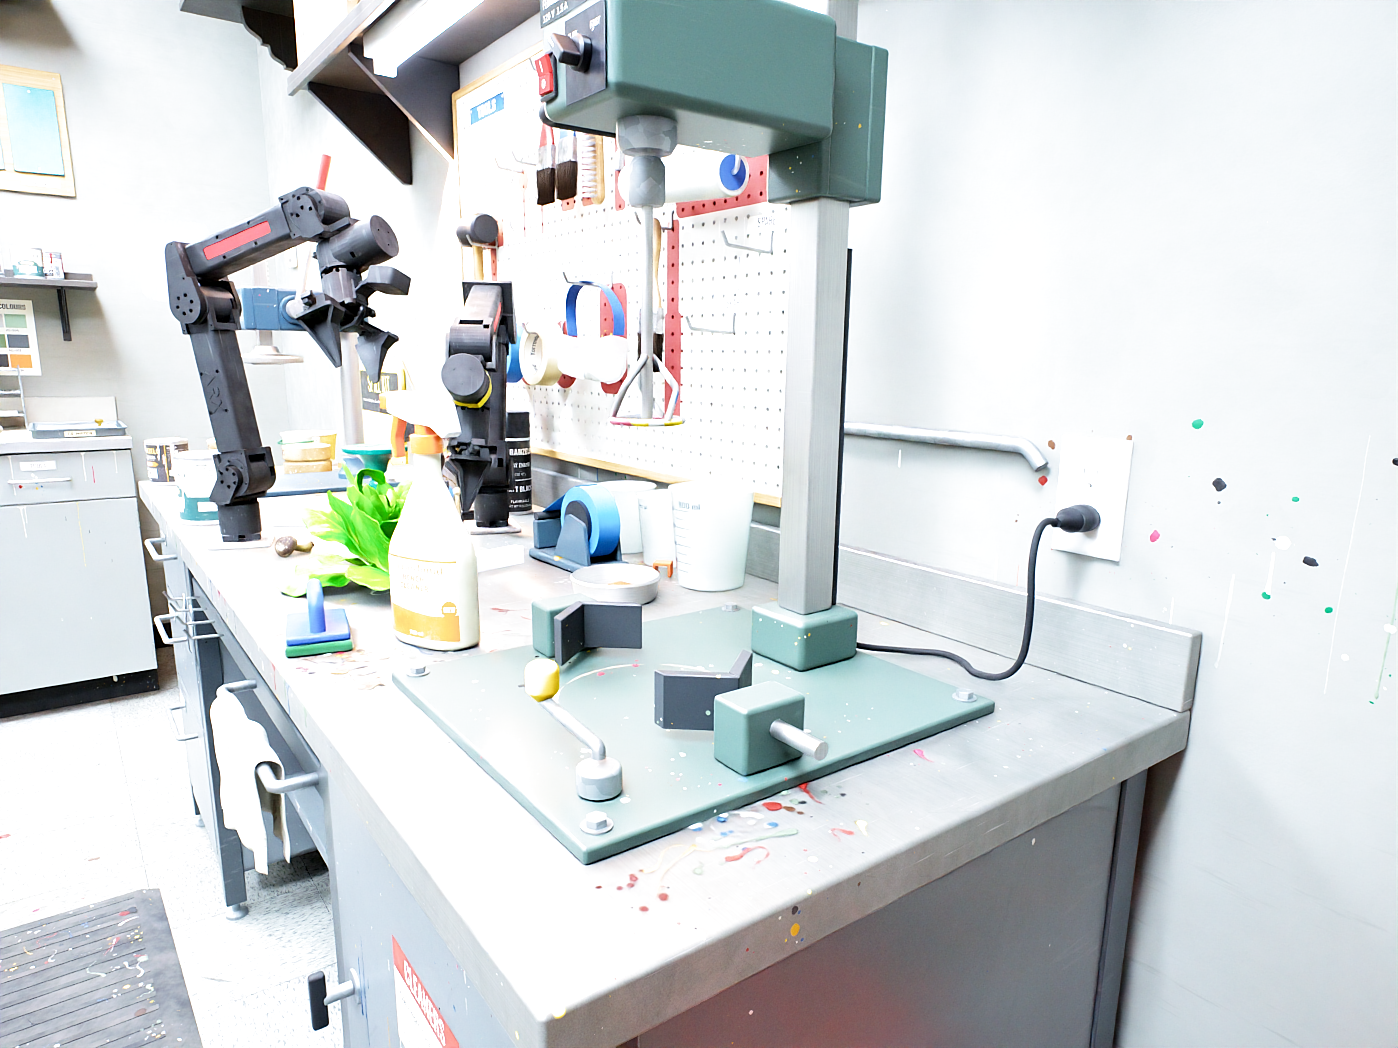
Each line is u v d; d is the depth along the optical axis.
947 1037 0.695
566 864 0.550
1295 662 0.738
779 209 1.138
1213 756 0.800
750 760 0.639
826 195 0.781
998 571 0.963
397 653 0.927
